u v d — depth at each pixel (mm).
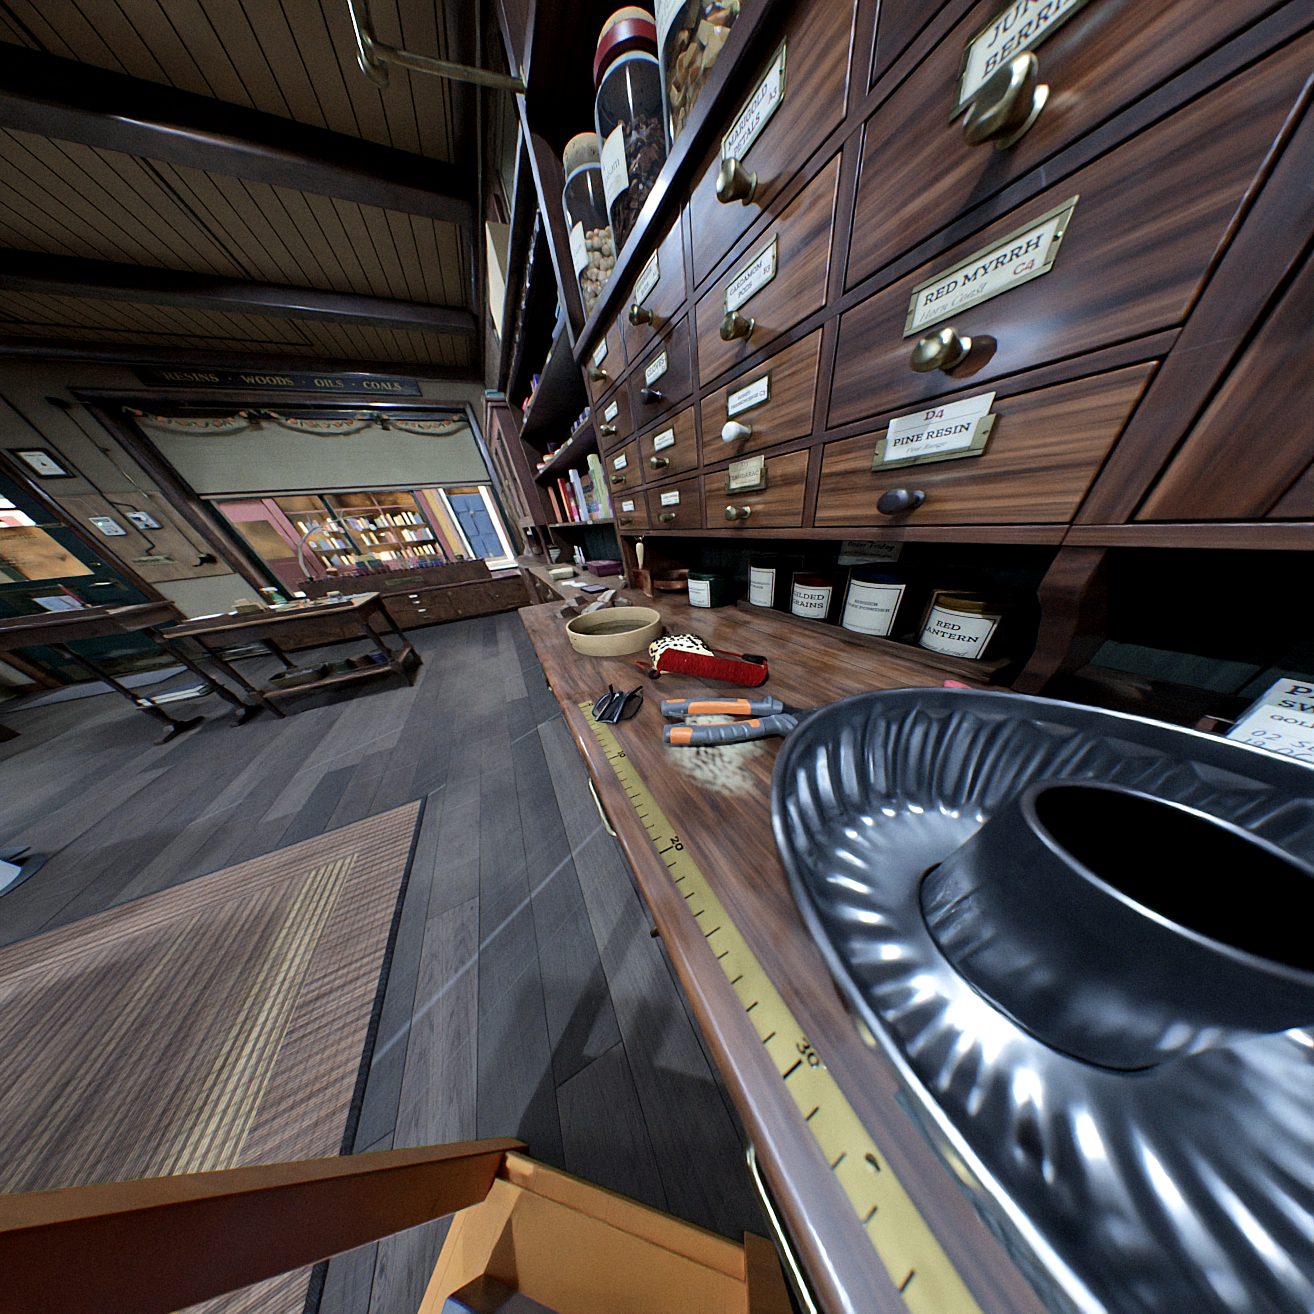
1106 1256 84
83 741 1820
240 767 1460
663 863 194
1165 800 106
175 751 1635
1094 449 177
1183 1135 99
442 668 2327
